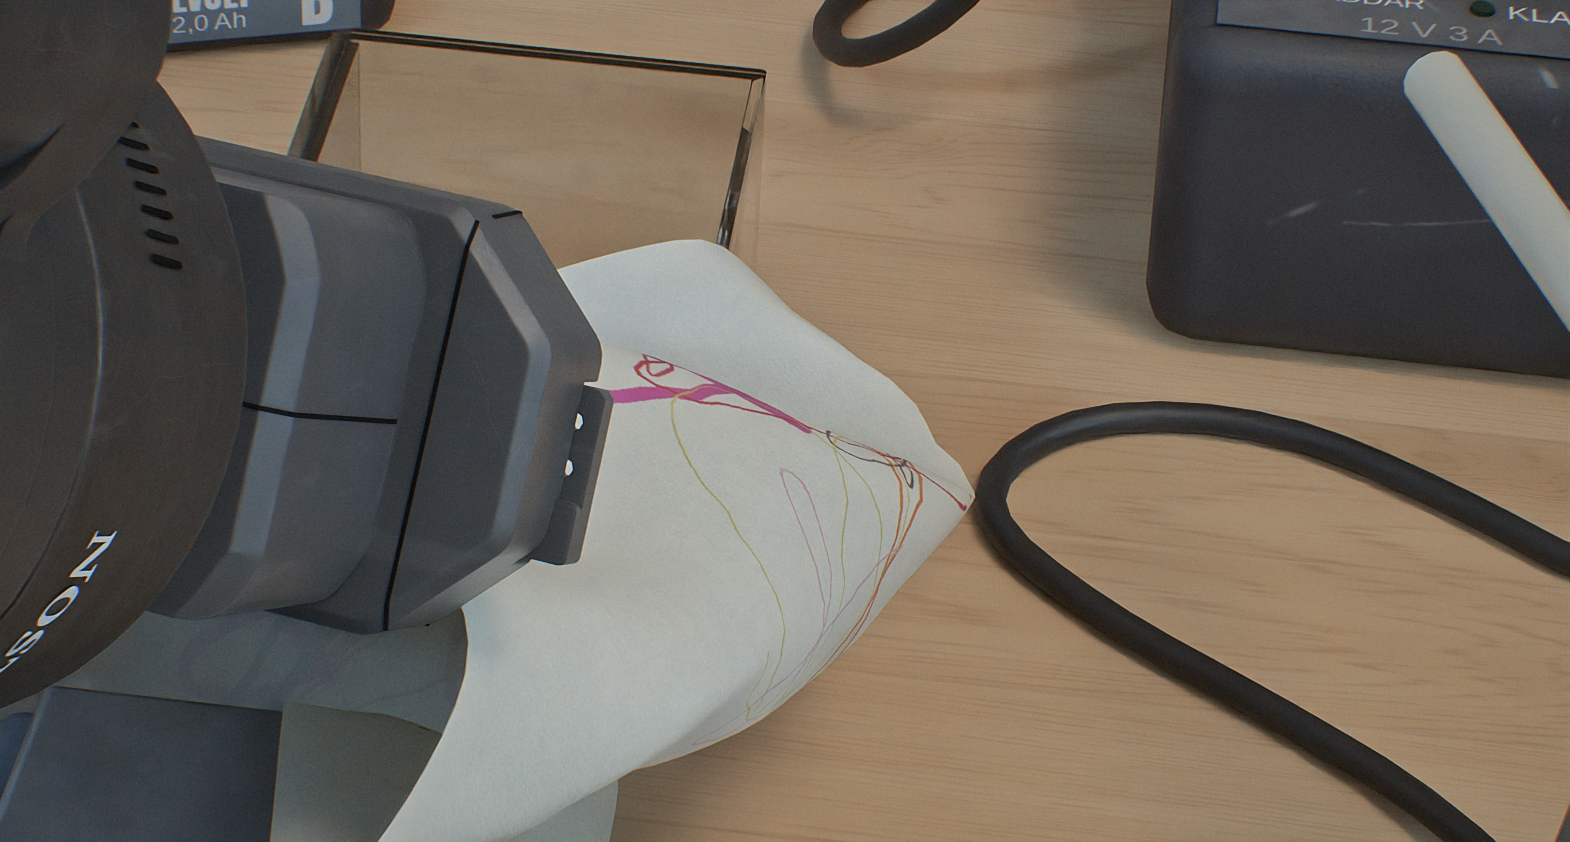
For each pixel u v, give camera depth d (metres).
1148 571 0.811
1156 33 0.958
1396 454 0.842
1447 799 0.765
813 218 0.896
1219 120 0.830
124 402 0.454
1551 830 0.760
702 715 0.611
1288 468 0.837
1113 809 0.759
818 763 0.765
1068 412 0.839
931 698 0.780
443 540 0.538
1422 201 0.835
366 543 0.539
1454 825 0.747
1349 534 0.822
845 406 0.736
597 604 0.602
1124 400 0.852
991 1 0.965
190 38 0.926
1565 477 0.839
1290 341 0.860
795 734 0.770
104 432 0.450
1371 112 0.825
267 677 0.681
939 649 0.790
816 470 0.665
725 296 0.740
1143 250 0.893
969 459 0.835
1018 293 0.879
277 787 0.598
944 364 0.859
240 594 0.507
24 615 0.454
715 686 0.613
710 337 0.738
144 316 0.457
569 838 0.744
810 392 0.737
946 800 0.759
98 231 0.449
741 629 0.624
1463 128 0.712
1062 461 0.836
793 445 0.664
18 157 0.413
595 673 0.591
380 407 0.533
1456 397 0.858
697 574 0.626
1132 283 0.883
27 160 0.414
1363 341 0.857
